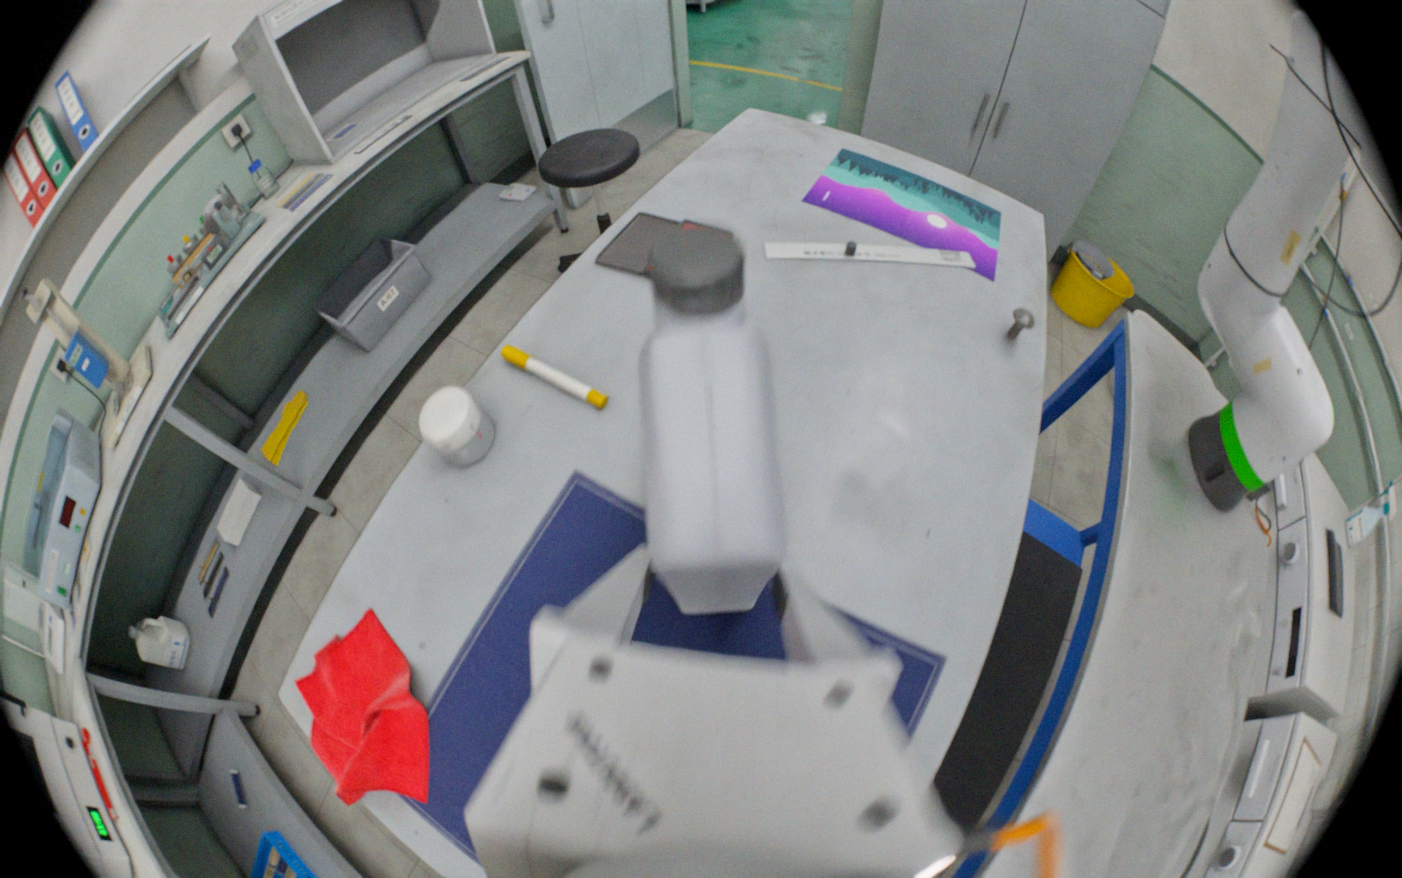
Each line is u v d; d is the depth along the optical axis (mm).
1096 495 1203
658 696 99
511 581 376
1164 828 177
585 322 503
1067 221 1197
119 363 530
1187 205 975
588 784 68
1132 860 173
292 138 829
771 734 89
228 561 1025
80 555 361
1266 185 137
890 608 351
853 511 392
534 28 1136
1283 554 345
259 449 1225
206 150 660
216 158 715
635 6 1432
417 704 312
